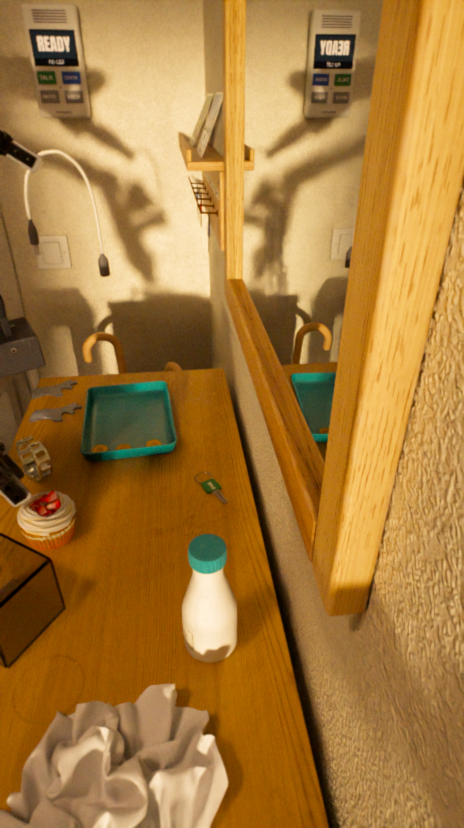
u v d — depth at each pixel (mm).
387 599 271
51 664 474
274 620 514
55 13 1064
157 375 963
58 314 1437
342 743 376
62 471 717
